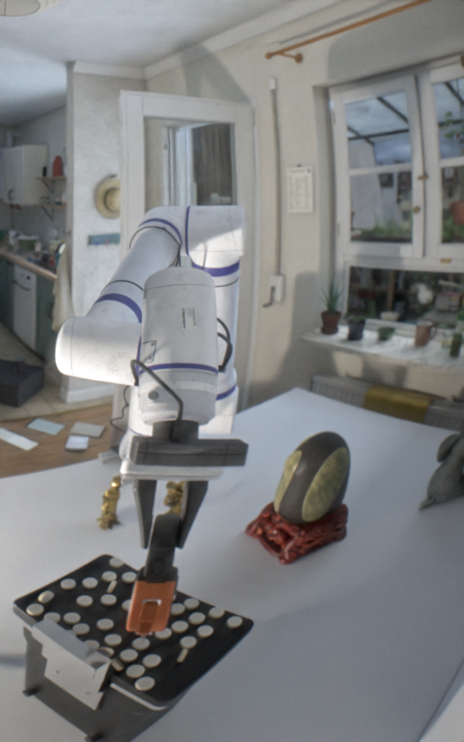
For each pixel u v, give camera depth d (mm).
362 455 876
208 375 437
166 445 361
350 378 1499
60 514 935
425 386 1096
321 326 1806
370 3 1635
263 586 495
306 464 650
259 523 700
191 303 497
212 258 1027
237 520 782
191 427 409
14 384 2751
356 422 1089
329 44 1882
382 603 254
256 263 2251
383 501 606
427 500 481
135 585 279
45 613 369
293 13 2084
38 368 3012
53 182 5225
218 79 2702
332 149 1979
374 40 1623
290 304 1967
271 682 196
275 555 586
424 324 1275
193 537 757
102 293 778
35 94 4542
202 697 219
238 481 967
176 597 367
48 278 3669
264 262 2196
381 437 926
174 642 267
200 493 359
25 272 4220
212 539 730
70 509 956
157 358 466
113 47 2980
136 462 357
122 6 2291
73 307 3062
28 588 642
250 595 480
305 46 2033
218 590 532
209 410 411
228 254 1015
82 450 2262
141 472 385
